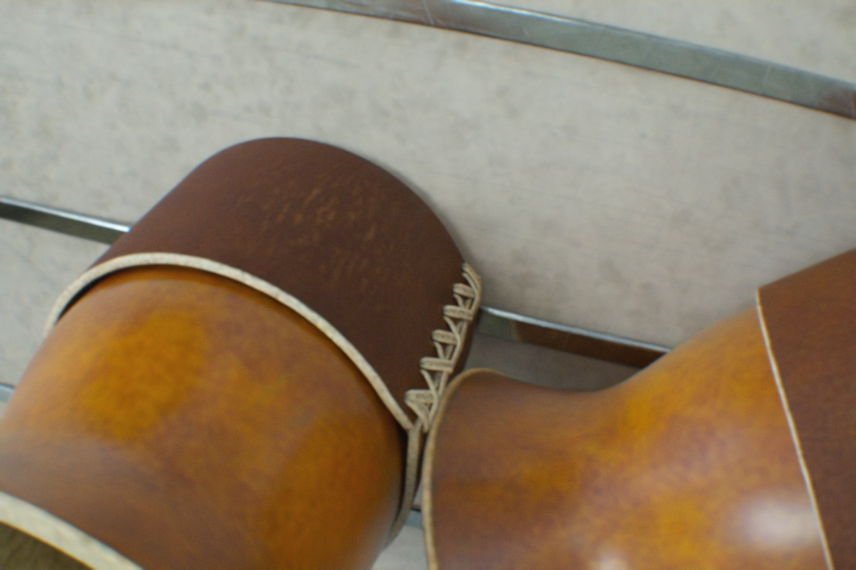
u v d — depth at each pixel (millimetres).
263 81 210
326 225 182
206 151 224
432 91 201
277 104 213
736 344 162
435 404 176
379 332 172
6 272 264
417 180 214
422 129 207
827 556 132
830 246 195
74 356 150
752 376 152
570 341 222
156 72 216
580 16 184
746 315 171
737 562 142
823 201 190
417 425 171
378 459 164
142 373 145
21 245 256
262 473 142
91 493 116
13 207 247
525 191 208
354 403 162
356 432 160
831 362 140
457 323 202
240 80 212
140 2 207
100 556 102
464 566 160
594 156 200
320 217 184
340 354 165
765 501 141
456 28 190
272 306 162
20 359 282
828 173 187
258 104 214
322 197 190
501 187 209
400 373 173
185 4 205
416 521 268
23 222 248
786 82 177
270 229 175
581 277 216
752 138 188
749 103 184
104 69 219
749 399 150
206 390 145
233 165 201
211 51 210
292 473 146
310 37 202
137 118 224
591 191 204
